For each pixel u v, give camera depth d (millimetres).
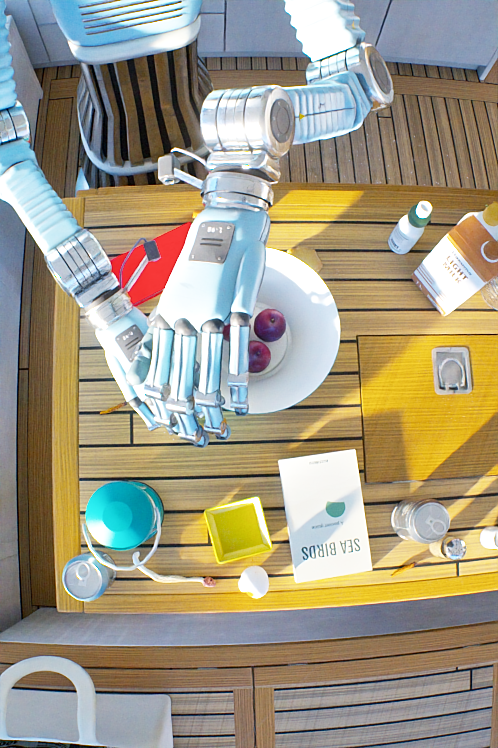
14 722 1002
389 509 970
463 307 1031
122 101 1037
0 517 1493
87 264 758
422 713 1194
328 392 998
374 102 727
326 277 1030
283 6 1628
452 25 1679
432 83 1941
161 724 1015
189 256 531
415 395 1002
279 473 975
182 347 515
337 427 990
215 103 531
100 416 980
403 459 984
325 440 986
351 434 988
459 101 1933
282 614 1521
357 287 1029
